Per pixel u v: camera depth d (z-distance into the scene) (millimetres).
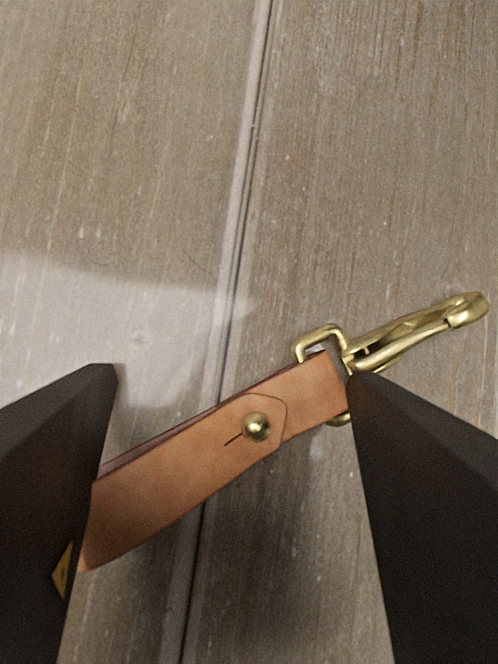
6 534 61
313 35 156
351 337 145
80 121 138
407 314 150
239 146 146
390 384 110
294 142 150
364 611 135
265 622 130
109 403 118
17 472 64
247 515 133
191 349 136
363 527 138
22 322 128
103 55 142
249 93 149
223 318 139
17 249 130
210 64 148
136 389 131
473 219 159
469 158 162
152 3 147
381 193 153
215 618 128
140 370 132
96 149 138
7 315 128
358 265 149
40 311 129
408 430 86
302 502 136
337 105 155
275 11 155
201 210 141
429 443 77
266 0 155
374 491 103
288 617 131
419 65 163
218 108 147
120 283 134
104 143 139
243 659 128
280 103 151
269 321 141
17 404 82
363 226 151
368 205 152
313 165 150
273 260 144
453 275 155
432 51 164
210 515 131
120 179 138
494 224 160
